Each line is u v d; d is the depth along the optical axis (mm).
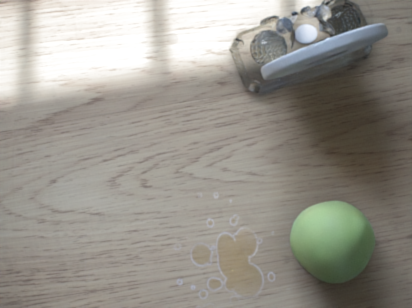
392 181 637
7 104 652
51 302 616
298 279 619
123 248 625
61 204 633
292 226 598
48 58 661
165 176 638
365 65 659
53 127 648
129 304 615
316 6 625
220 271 621
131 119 649
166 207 633
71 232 628
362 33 553
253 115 650
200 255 624
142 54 662
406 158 641
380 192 635
